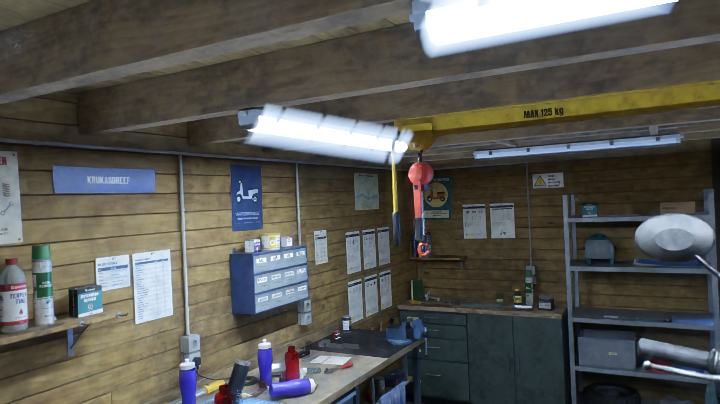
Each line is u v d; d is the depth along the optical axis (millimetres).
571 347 4265
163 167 2649
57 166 2175
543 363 4283
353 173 4311
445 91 2125
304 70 1719
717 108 2705
